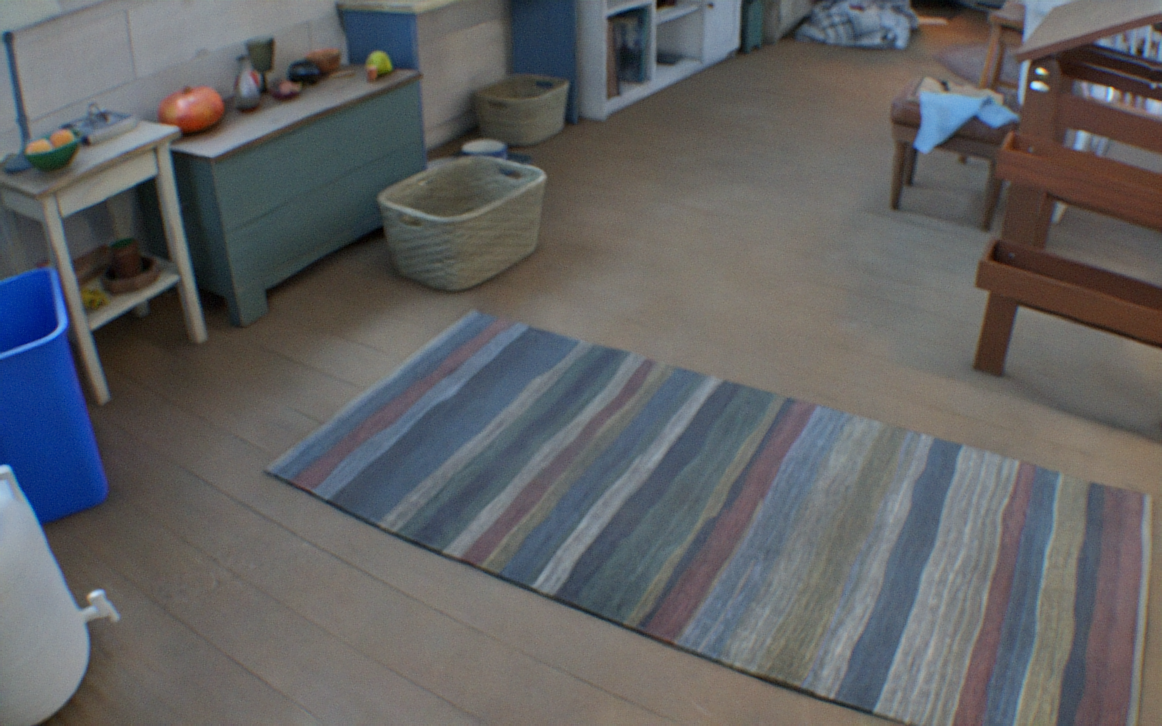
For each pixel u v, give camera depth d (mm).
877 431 1830
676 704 1277
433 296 2346
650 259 2516
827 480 1703
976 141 2580
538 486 1701
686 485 1700
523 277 2429
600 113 3570
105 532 1561
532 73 3539
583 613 1438
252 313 2230
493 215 2312
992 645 1328
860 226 2718
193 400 1945
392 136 2517
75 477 1563
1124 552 1479
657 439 1821
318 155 2290
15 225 1851
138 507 1628
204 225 2121
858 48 4843
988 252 1798
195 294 2100
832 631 1376
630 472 1735
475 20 3334
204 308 2310
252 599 1442
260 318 2259
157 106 2248
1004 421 1857
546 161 3184
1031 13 2686
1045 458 1742
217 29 2344
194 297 2100
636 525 1608
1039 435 1809
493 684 1311
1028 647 1316
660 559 1534
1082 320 1833
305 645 1363
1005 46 3287
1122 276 1719
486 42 3431
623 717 1258
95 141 1841
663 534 1587
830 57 4613
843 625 1387
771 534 1581
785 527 1595
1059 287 1685
